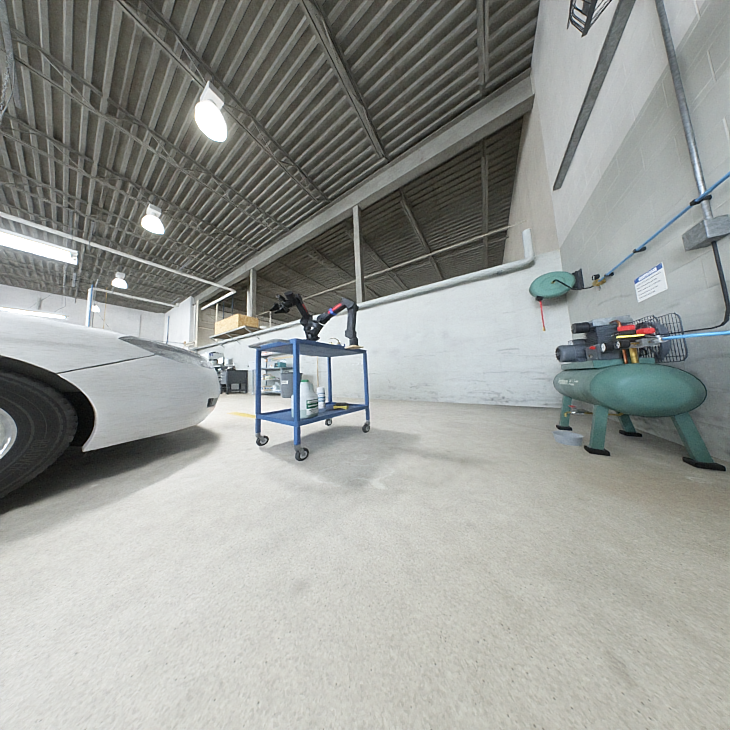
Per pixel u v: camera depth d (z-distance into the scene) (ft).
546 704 0.797
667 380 2.627
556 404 7.428
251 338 20.037
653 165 3.461
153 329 37.423
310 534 1.691
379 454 3.383
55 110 9.691
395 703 0.808
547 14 6.657
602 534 1.618
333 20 7.376
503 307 8.505
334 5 7.128
